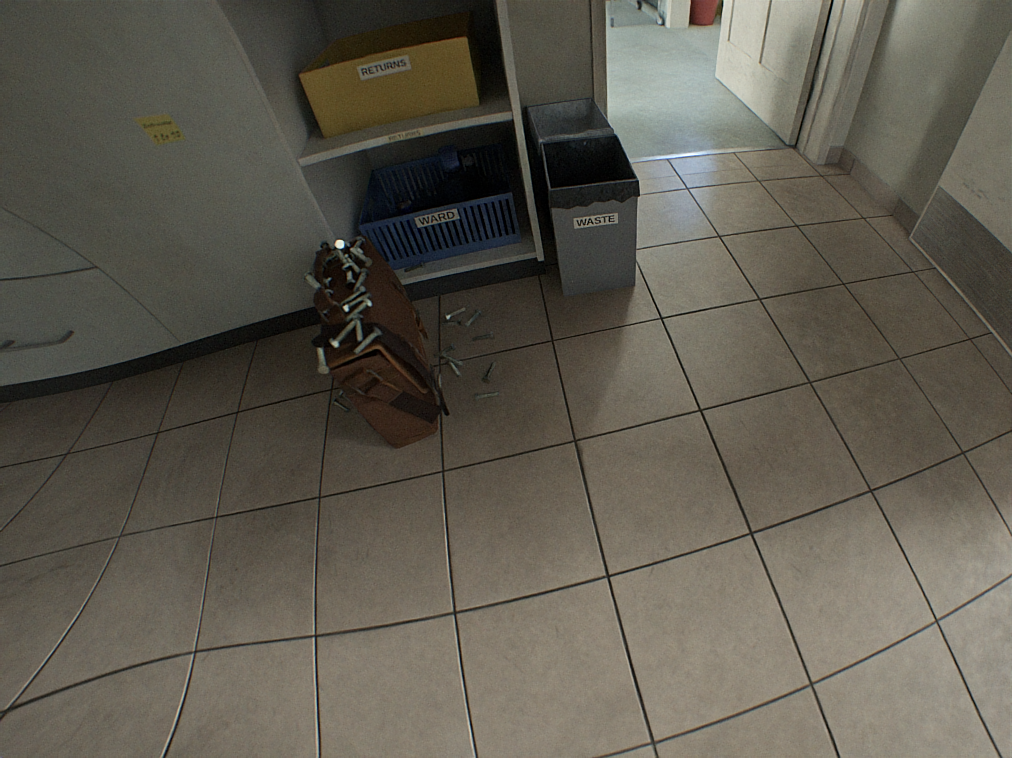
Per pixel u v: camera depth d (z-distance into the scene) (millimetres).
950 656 696
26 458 880
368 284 818
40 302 760
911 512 875
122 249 735
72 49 514
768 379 1079
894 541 839
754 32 1830
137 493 838
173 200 708
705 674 705
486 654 716
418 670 690
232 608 713
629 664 716
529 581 797
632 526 865
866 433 991
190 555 764
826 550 834
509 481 915
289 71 735
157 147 627
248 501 853
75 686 618
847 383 1076
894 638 727
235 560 772
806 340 1157
